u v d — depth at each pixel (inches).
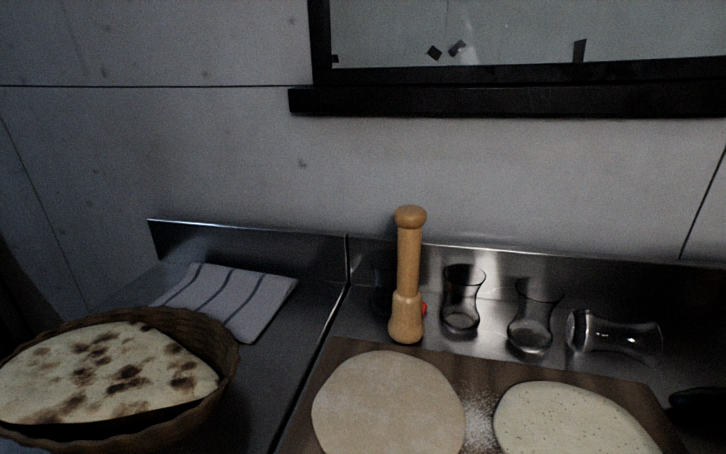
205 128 26.51
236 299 26.05
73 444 14.24
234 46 23.51
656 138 20.21
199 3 22.90
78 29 25.61
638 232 22.50
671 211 21.59
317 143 24.97
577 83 19.89
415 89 20.64
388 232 26.57
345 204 26.43
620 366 20.02
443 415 16.54
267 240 28.00
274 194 27.49
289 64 23.17
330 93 21.85
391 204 25.58
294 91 22.31
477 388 17.99
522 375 18.63
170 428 14.87
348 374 18.80
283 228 27.67
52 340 19.59
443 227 25.39
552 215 23.28
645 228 22.31
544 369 18.94
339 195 26.24
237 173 27.48
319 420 16.48
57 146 30.51
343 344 20.97
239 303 25.63
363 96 21.47
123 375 17.59
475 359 19.67
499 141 22.15
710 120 19.36
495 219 24.27
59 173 31.74
